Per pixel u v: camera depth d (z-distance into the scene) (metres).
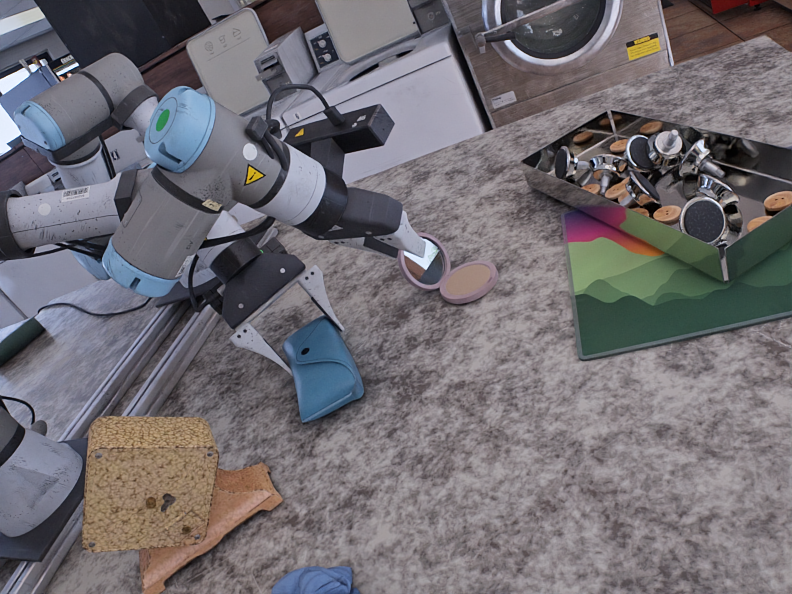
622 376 0.487
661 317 0.515
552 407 0.495
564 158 0.755
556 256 0.668
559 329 0.569
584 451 0.446
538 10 1.744
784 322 0.452
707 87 0.834
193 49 2.591
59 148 0.706
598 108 0.944
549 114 1.015
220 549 0.533
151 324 0.986
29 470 0.634
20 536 0.633
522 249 0.711
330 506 0.518
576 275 0.617
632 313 0.535
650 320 0.518
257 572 0.492
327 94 2.053
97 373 1.002
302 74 2.421
